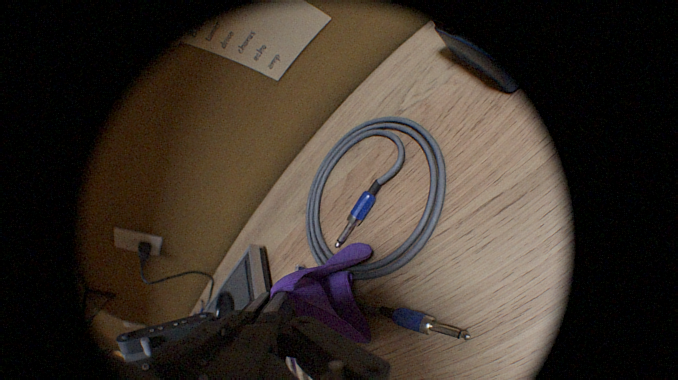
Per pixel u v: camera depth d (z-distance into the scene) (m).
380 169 0.215
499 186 0.128
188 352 0.068
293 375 0.071
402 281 0.179
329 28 0.191
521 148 0.113
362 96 0.253
